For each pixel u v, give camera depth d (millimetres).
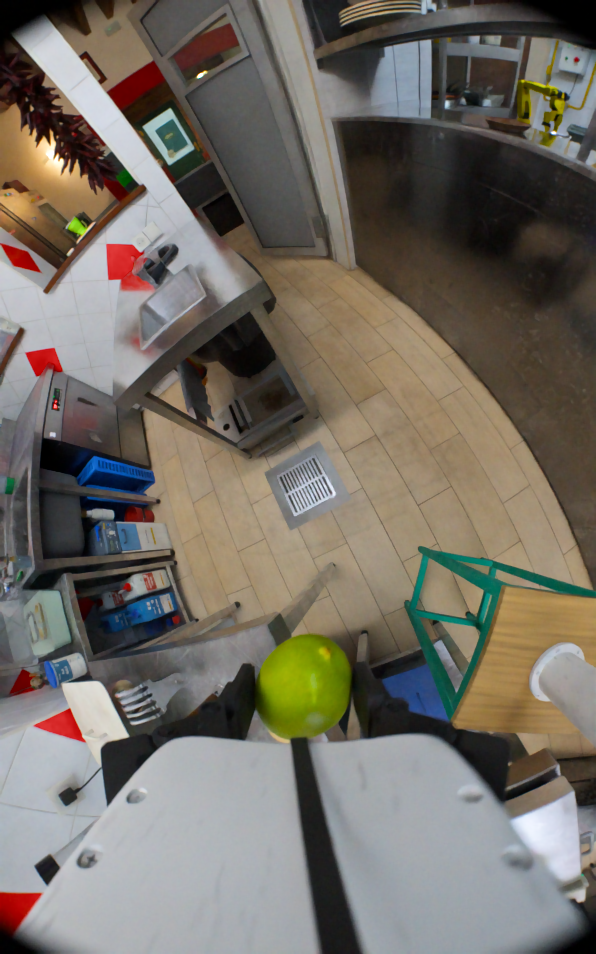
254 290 472
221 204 1699
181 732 61
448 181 389
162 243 775
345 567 1100
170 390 1706
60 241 1074
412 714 70
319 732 87
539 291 428
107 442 1274
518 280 471
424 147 331
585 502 620
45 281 648
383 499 1096
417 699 640
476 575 413
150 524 1350
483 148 216
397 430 1122
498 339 726
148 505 1579
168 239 762
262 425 1174
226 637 338
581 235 205
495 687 265
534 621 267
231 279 493
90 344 1058
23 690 541
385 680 694
